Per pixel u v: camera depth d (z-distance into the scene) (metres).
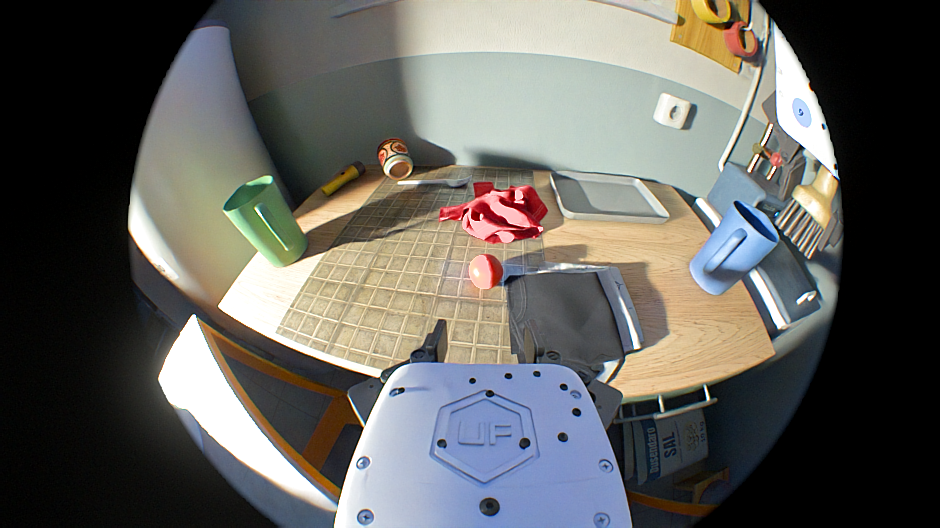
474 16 0.385
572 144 0.586
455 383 0.088
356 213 0.490
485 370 0.097
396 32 0.413
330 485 0.138
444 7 0.371
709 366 0.223
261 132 0.606
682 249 0.403
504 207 0.441
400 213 0.487
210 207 0.308
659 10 0.275
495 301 0.328
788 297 0.247
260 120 0.570
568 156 0.614
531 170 0.644
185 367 0.148
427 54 0.453
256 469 0.101
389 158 0.538
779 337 0.305
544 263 0.372
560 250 0.406
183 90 0.153
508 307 0.316
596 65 0.429
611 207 0.507
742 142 0.448
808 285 0.248
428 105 0.548
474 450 0.057
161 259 0.208
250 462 0.104
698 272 0.332
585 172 0.643
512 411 0.074
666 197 0.557
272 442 0.141
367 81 0.502
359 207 0.509
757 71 0.271
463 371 0.097
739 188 0.414
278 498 0.084
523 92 0.504
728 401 0.550
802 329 0.288
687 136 0.498
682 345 0.257
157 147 0.136
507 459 0.053
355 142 0.641
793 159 0.073
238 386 0.193
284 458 0.130
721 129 0.448
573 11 0.351
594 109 0.507
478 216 0.451
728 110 0.402
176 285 0.267
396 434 0.060
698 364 0.230
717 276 0.291
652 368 0.240
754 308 0.274
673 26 0.305
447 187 0.568
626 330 0.268
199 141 0.243
